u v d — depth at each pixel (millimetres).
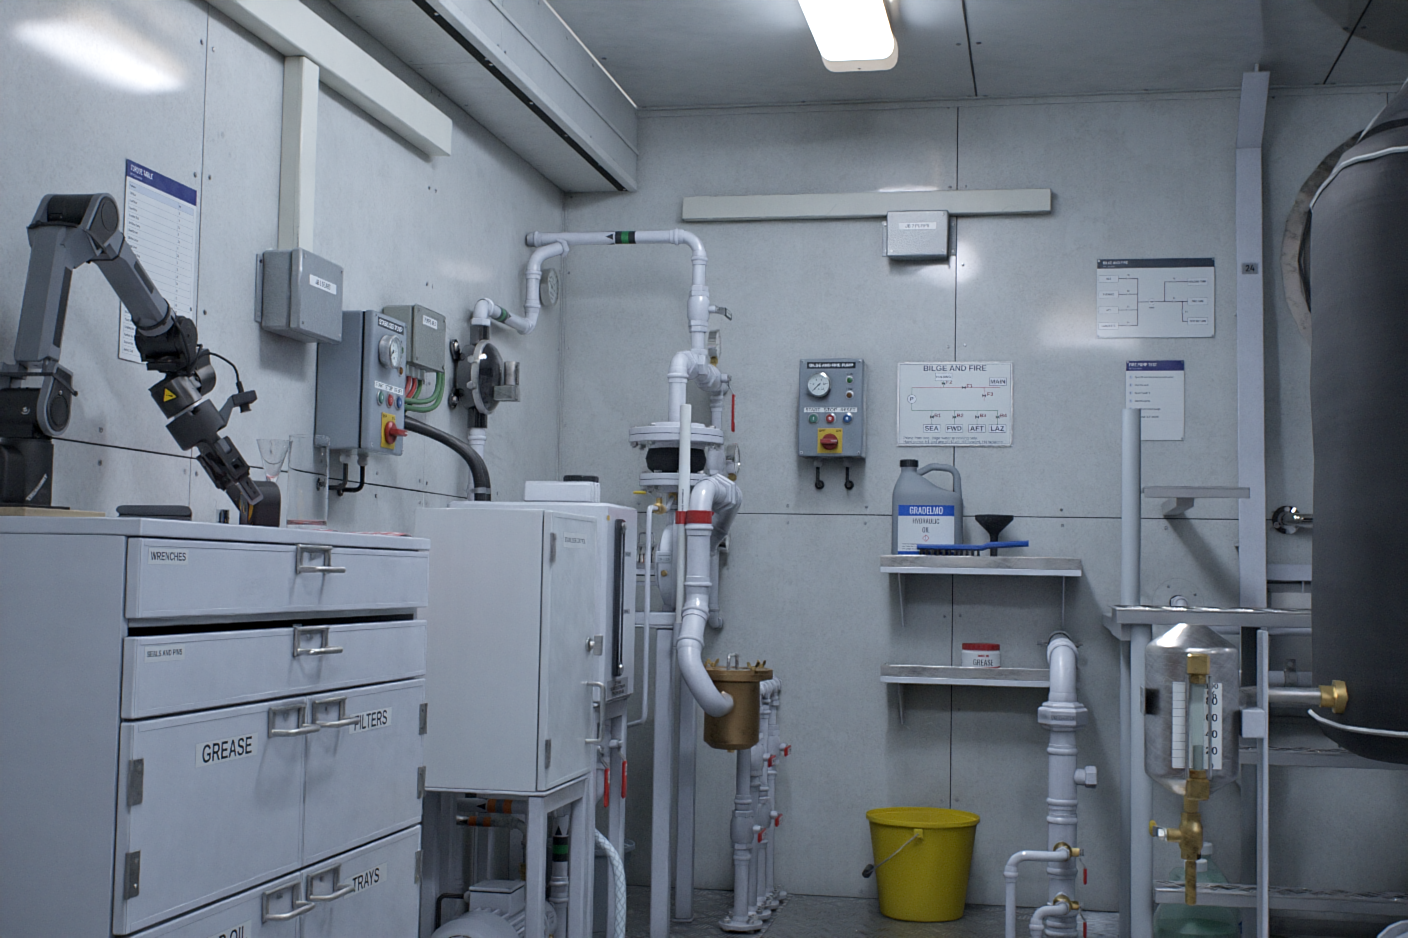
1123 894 3840
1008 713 4563
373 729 2588
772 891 4518
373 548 2671
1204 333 4523
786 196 4725
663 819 3991
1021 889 4528
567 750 3199
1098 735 4514
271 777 2248
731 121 4812
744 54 4333
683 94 4704
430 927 3380
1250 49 4211
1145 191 4580
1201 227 4546
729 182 4802
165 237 2680
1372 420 2226
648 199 4844
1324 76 4422
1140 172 4585
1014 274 4633
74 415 2436
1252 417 4376
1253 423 4374
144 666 1928
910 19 4037
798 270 4748
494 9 3600
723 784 4699
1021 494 4593
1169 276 4550
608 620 3485
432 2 3267
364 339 3222
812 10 3707
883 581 4649
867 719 4634
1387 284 2215
